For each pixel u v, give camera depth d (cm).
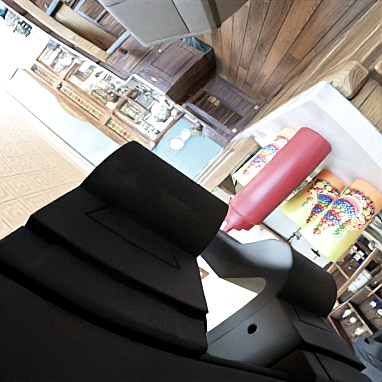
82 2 134.8
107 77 524.0
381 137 19.3
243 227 30.6
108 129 549.7
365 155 21.2
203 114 345.2
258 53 195.0
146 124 538.9
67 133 582.5
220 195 265.6
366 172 25.2
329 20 94.1
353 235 28.2
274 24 129.7
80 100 541.9
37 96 567.6
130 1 50.5
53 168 497.4
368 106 19.9
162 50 258.7
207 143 556.5
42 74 549.1
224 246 5.9
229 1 62.6
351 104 19.2
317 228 30.4
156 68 264.6
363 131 19.5
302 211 42.3
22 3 67.8
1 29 532.4
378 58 18.2
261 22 137.0
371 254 170.2
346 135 20.9
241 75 295.3
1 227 263.2
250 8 126.9
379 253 181.6
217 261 5.7
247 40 181.2
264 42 165.7
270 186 28.9
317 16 96.9
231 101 338.0
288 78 205.8
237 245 5.5
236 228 31.5
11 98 575.8
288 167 28.2
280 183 28.5
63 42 270.1
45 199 389.5
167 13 58.7
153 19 61.0
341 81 18.7
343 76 18.6
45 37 516.0
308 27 110.0
